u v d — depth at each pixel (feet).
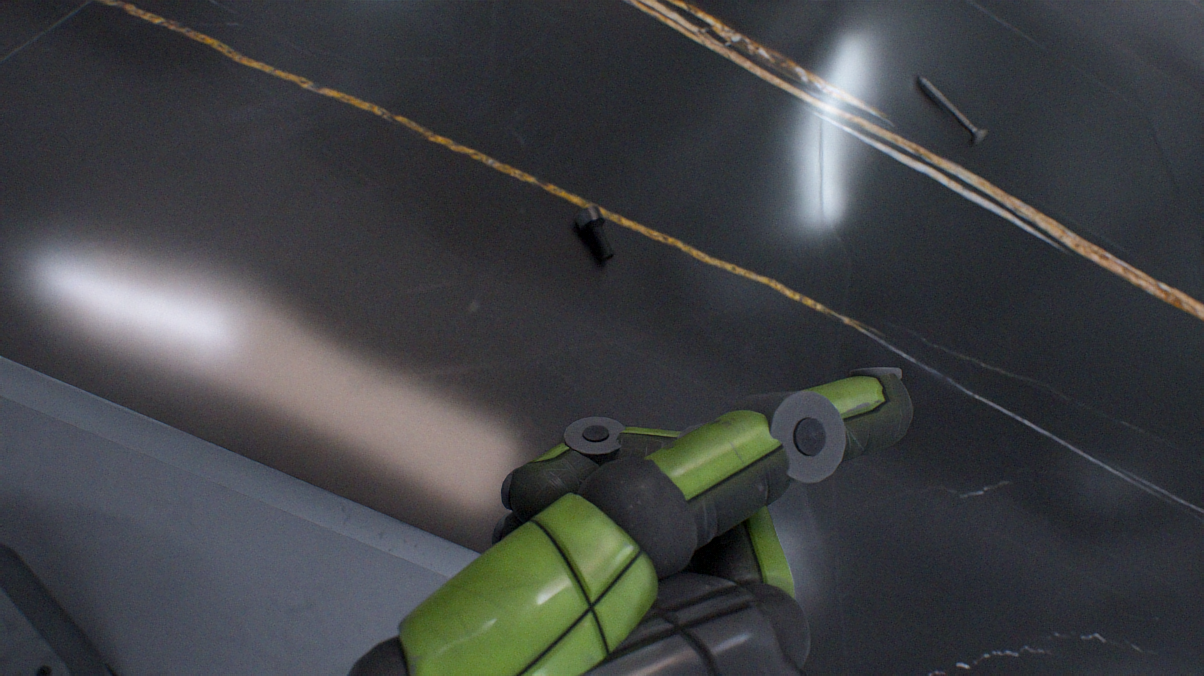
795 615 0.453
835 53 1.475
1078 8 1.987
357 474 0.790
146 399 0.750
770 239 1.172
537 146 1.087
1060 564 1.082
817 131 1.341
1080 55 1.863
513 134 1.081
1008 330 1.279
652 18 1.319
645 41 1.283
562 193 1.064
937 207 1.366
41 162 0.820
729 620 0.431
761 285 1.121
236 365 0.796
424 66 1.079
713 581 0.455
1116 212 1.583
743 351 1.051
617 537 0.430
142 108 0.892
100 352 0.754
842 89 1.428
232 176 0.893
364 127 0.994
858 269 1.214
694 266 1.090
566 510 0.444
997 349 1.247
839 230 1.240
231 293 0.829
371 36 1.069
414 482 0.807
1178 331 1.463
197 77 0.938
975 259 1.336
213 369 0.786
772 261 1.152
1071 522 1.128
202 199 0.867
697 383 0.998
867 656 0.906
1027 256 1.397
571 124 1.131
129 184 0.844
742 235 1.154
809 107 1.365
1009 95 1.646
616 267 1.038
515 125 1.090
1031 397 1.223
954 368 1.189
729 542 0.496
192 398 0.765
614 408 0.936
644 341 0.999
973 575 1.017
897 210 1.320
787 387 1.050
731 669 0.416
